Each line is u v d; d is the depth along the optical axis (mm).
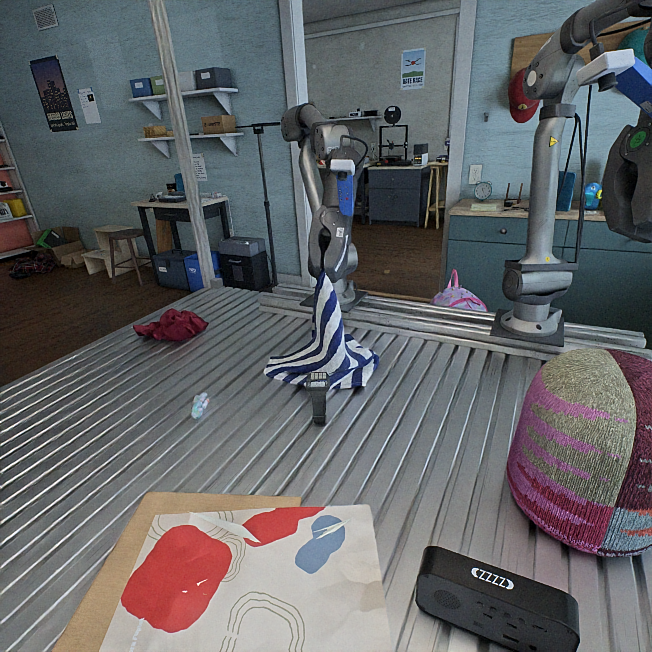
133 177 3869
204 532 498
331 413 699
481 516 503
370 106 5395
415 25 4792
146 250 4219
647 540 429
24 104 4152
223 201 3369
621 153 483
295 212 3210
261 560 458
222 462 609
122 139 3733
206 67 3045
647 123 460
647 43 501
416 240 4616
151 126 3309
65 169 4279
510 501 520
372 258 4093
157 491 566
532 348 819
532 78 691
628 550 433
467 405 698
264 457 614
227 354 905
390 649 379
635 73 419
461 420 664
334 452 626
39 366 2483
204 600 423
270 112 2959
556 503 446
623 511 409
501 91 2275
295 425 676
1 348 2733
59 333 2896
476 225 2223
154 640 393
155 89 3114
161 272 3598
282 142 3013
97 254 4006
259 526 497
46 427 707
